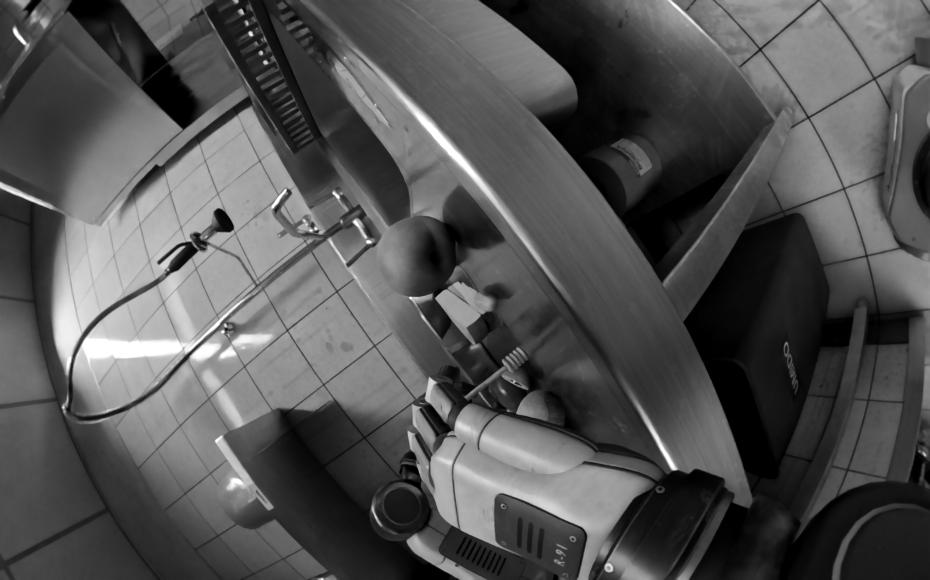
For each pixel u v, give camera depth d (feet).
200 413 2.267
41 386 1.405
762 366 1.089
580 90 2.194
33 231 1.715
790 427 1.119
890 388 0.697
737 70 1.018
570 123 2.587
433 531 0.892
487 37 0.994
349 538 1.892
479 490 0.350
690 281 0.663
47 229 1.842
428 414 0.514
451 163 0.486
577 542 0.248
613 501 0.251
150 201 2.373
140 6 1.849
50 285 1.827
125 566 1.290
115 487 1.791
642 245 3.261
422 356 2.647
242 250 2.556
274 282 2.580
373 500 0.913
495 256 0.733
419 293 0.856
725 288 1.700
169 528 1.919
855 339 1.080
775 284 1.259
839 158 0.964
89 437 1.791
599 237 0.480
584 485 0.279
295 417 2.461
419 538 0.856
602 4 1.389
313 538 1.559
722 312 1.513
